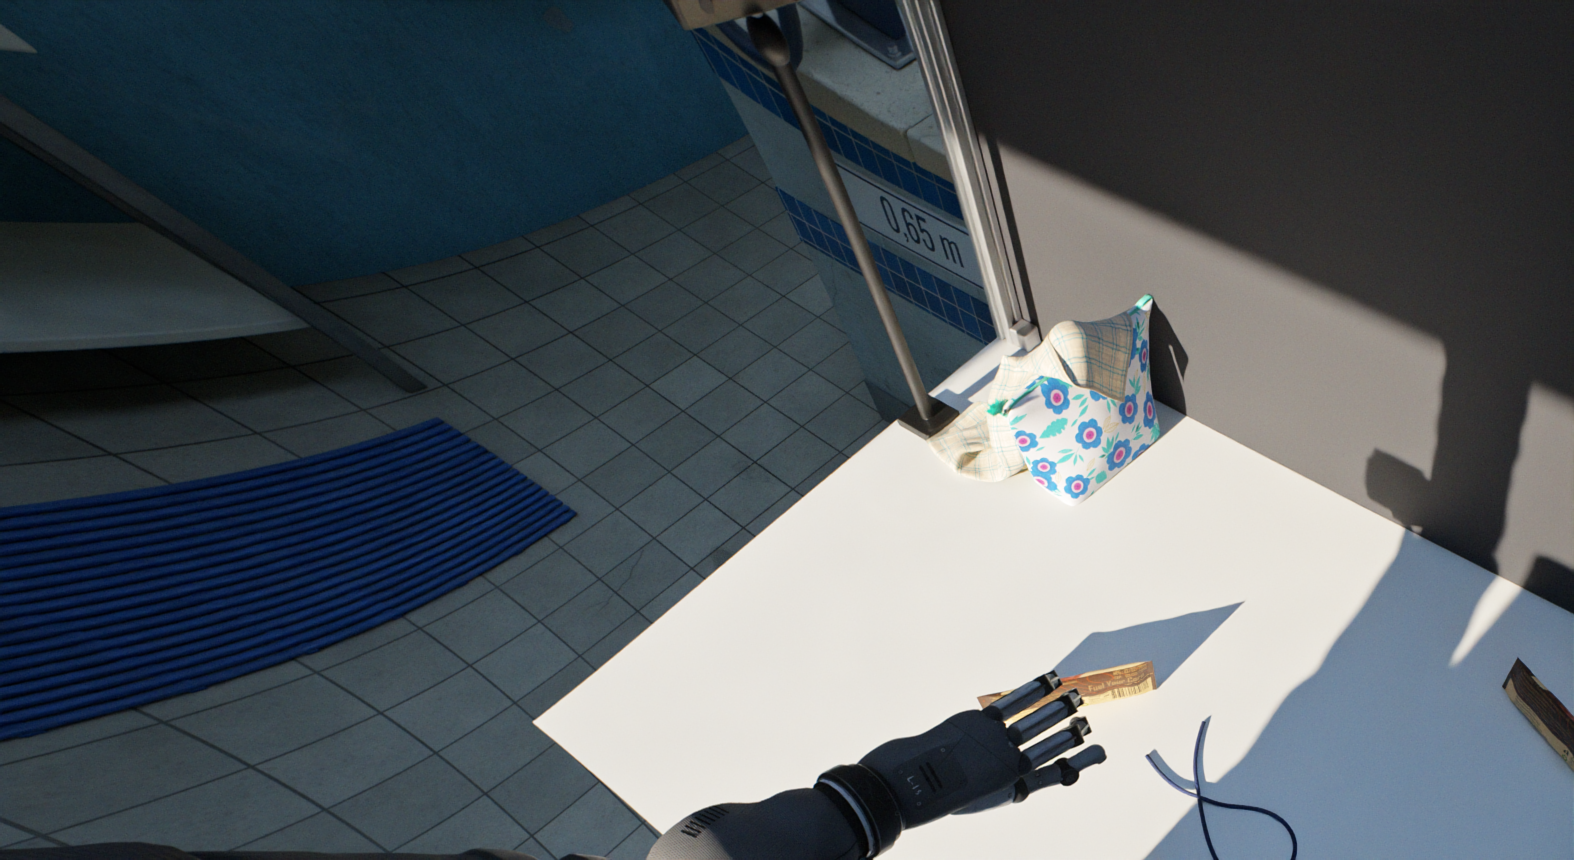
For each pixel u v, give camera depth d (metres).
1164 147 0.869
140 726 1.836
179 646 1.915
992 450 1.125
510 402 2.255
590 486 2.129
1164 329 1.072
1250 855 0.889
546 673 1.885
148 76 2.229
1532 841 0.889
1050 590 1.048
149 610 1.936
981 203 1.077
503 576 2.007
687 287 2.462
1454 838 0.893
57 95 2.206
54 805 1.768
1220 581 1.048
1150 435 1.136
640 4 2.527
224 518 2.053
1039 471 1.059
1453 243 0.762
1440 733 0.948
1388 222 0.784
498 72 2.416
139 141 2.246
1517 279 0.751
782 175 1.655
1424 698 0.968
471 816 1.736
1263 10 0.716
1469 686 0.973
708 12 0.771
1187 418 1.171
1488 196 0.713
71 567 1.979
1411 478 1.007
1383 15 0.666
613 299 2.436
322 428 2.189
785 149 1.583
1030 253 1.115
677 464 2.157
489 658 1.905
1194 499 1.107
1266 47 0.734
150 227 2.223
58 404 2.167
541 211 2.534
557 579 2.001
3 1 2.167
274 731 1.829
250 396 2.217
